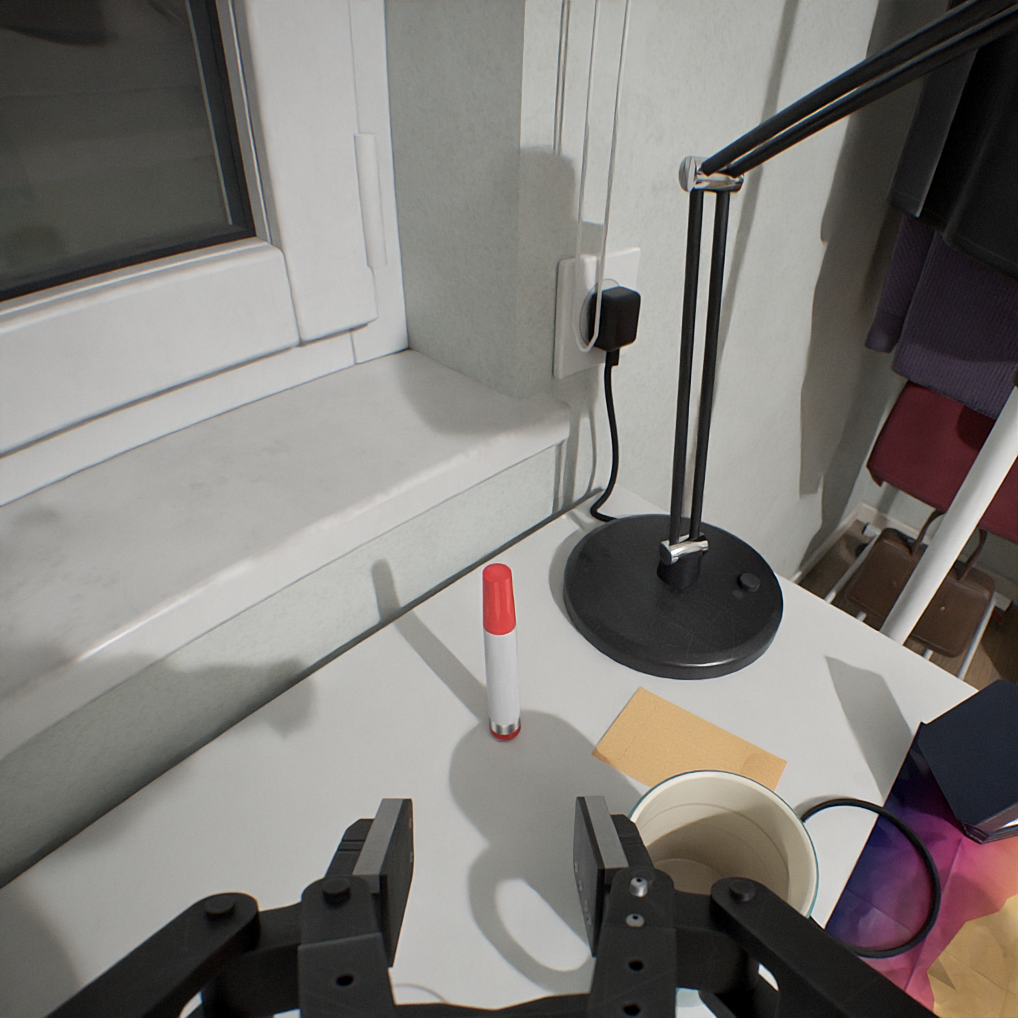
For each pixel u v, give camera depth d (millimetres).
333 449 368
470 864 318
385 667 396
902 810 376
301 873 300
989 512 1098
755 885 119
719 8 368
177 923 90
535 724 384
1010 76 473
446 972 280
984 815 329
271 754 342
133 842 293
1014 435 412
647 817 269
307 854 307
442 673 400
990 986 305
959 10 168
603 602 439
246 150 308
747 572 483
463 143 340
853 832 362
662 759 378
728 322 626
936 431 1065
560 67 308
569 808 348
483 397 434
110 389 297
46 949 248
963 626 1301
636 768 371
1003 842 368
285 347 372
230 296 325
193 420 365
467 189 358
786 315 732
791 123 245
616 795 358
